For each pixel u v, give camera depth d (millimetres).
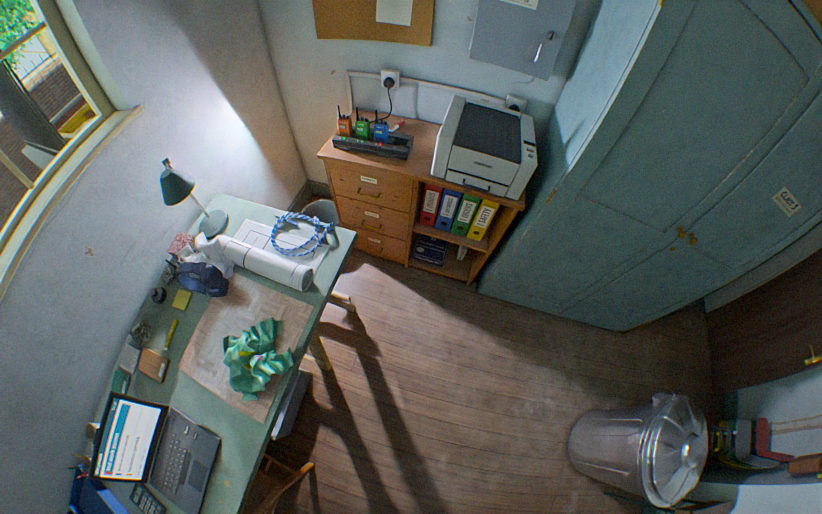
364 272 1733
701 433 512
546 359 1433
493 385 1367
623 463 679
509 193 929
